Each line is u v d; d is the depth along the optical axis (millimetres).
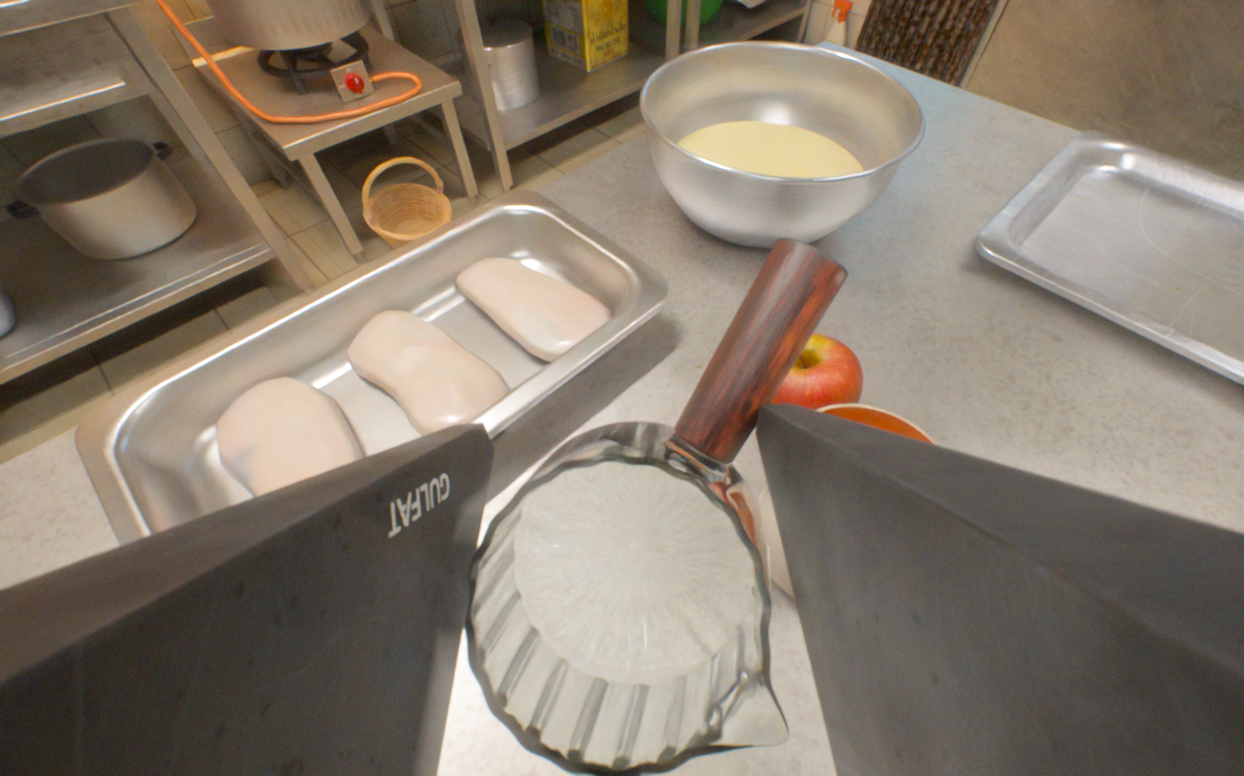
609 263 382
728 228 410
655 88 444
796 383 293
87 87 1020
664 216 472
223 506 304
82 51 992
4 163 1480
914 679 51
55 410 1351
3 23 894
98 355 1459
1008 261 410
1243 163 1278
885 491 55
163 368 1433
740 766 236
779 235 403
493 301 383
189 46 1560
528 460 326
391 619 68
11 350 1210
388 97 1480
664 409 349
